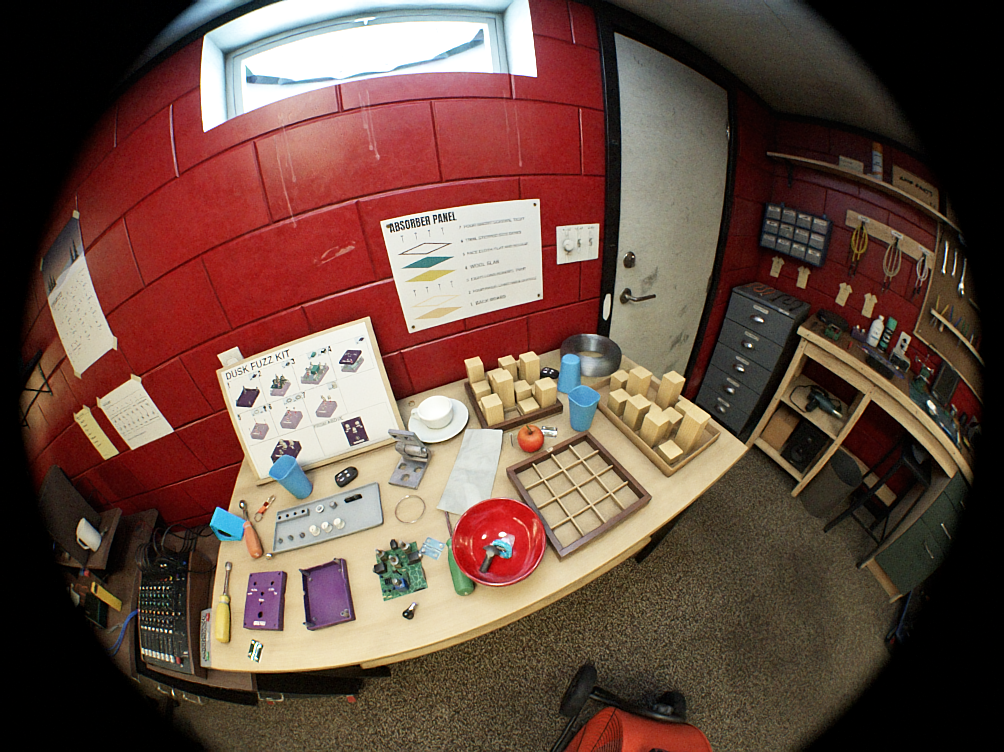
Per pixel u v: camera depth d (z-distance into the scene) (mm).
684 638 732
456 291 731
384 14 347
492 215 659
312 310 598
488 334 845
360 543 463
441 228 628
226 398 532
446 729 552
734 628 688
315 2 208
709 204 924
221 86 266
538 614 937
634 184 756
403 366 783
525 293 819
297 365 593
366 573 414
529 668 756
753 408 1337
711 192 894
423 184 558
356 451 639
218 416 594
